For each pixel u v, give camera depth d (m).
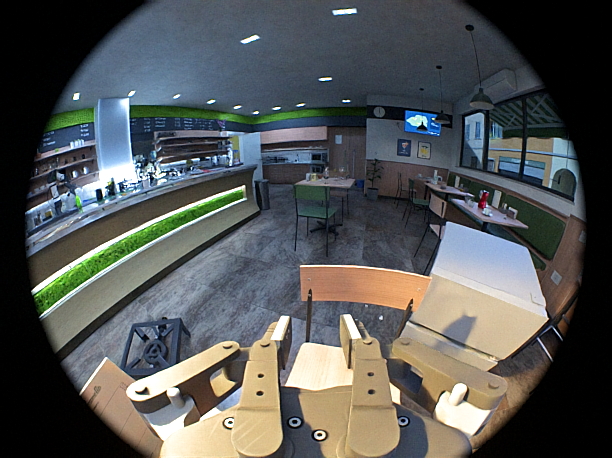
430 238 2.347
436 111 3.123
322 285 0.559
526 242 1.106
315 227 2.822
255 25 1.103
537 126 1.088
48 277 0.416
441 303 0.588
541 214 0.853
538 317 0.240
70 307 0.576
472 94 1.916
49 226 0.488
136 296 1.246
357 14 0.922
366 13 0.882
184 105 3.226
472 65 1.126
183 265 1.848
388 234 2.525
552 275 0.630
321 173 5.993
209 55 1.520
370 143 4.102
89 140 1.465
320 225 2.894
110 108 1.468
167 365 0.623
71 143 1.070
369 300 0.556
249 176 3.080
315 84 3.149
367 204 3.994
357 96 3.817
